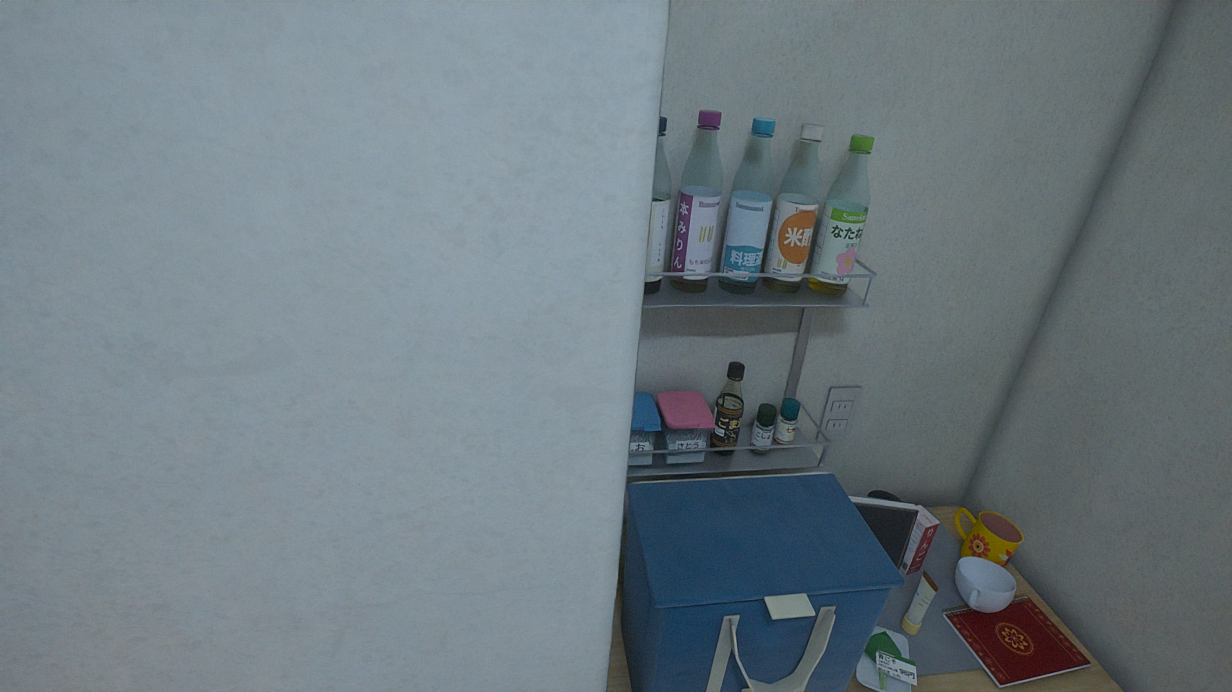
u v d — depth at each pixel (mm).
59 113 154
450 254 186
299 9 151
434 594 255
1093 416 1100
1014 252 1122
